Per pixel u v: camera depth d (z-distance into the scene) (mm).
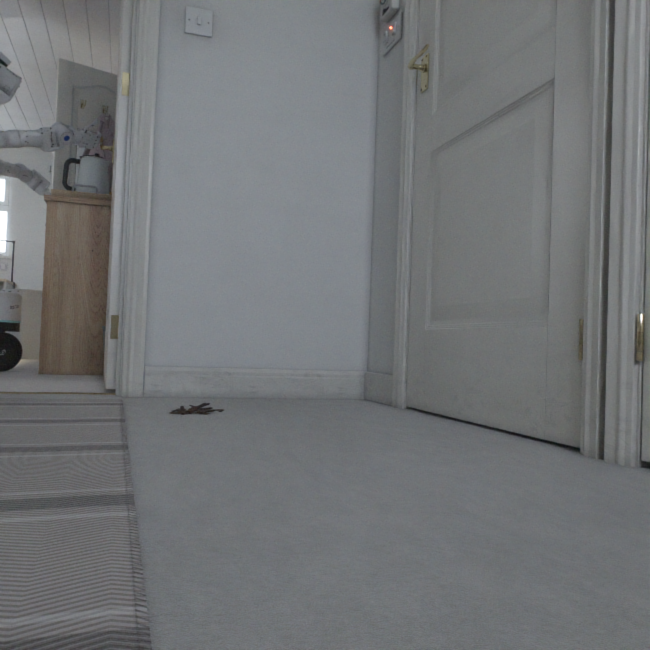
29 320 4591
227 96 2081
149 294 1997
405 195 1938
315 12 2177
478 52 1595
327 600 453
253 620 416
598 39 1158
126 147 2083
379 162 2188
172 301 2018
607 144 1131
